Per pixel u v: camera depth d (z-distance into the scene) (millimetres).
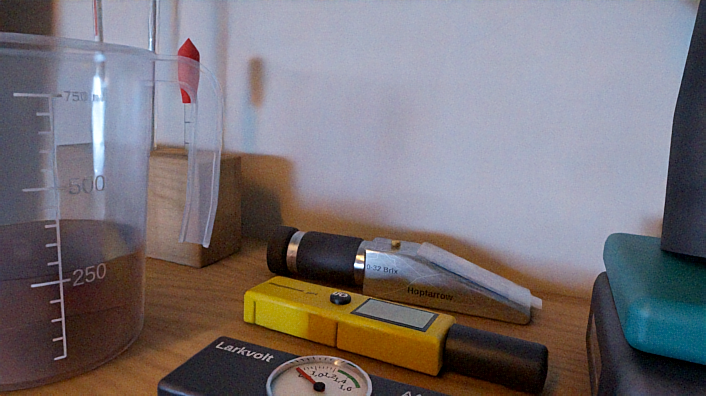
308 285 267
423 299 288
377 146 356
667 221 194
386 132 352
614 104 291
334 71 360
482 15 313
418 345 213
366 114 356
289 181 391
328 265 304
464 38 320
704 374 145
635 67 284
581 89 297
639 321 151
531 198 319
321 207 383
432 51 329
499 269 335
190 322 257
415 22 331
